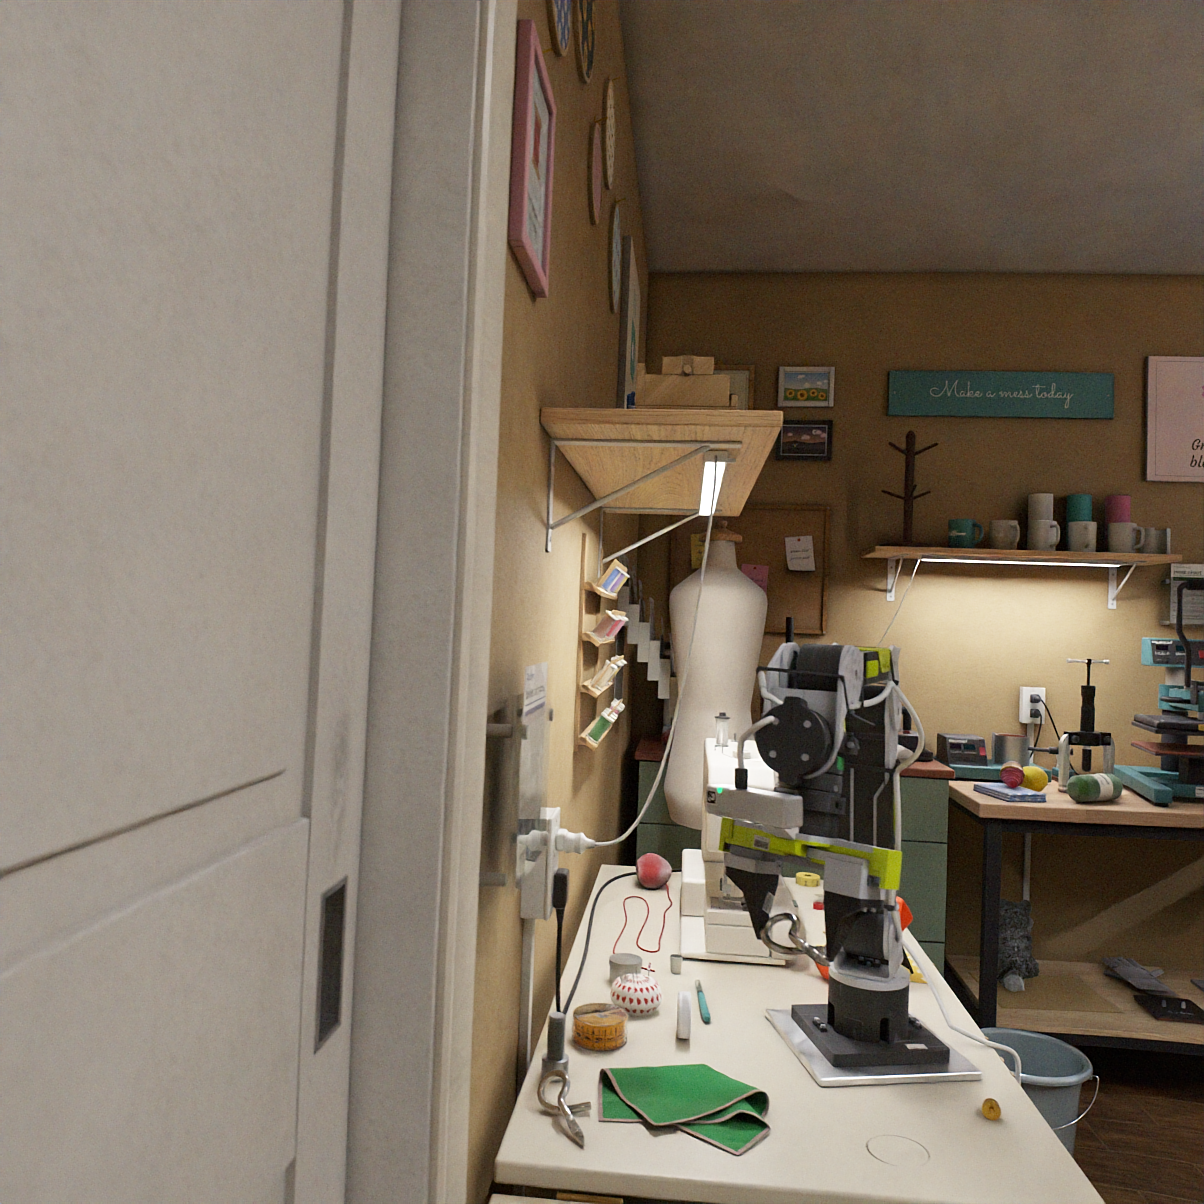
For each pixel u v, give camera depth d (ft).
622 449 4.129
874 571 10.556
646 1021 3.964
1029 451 10.454
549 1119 3.148
